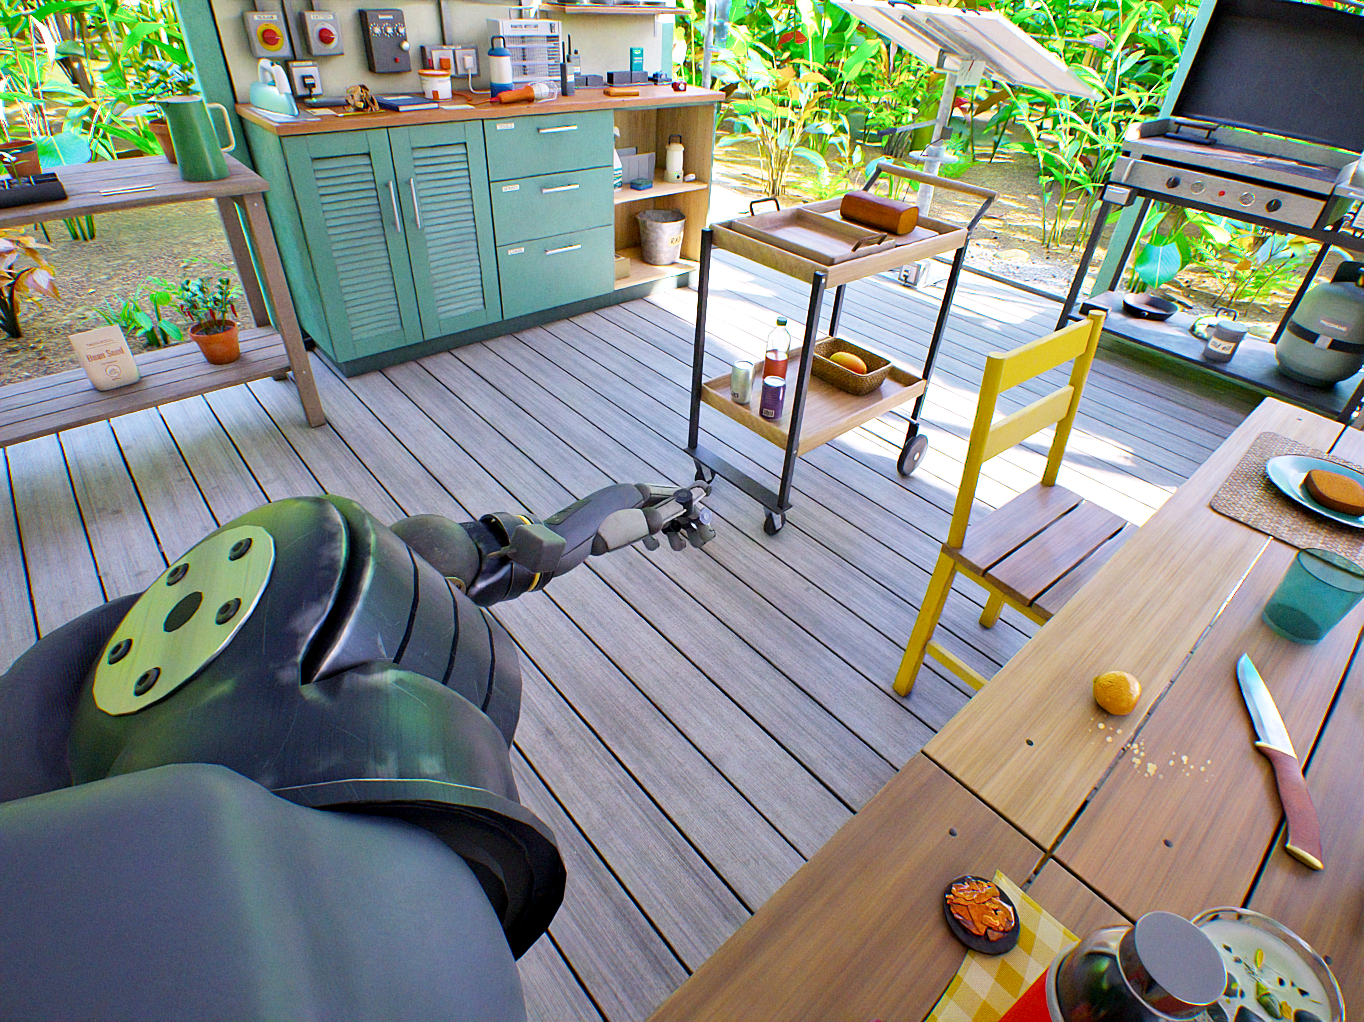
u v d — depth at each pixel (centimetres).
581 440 244.3
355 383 268.1
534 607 180.7
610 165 299.3
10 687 21.0
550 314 319.2
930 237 189.3
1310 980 39.9
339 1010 10.4
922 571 199.3
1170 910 56.9
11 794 19.9
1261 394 303.0
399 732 17.2
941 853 60.0
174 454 225.5
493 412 256.1
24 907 9.6
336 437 238.0
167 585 21.3
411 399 260.9
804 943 53.8
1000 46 312.9
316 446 233.2
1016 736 69.8
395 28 252.2
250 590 19.1
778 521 204.5
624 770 145.5
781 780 145.5
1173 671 77.6
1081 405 285.0
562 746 149.2
